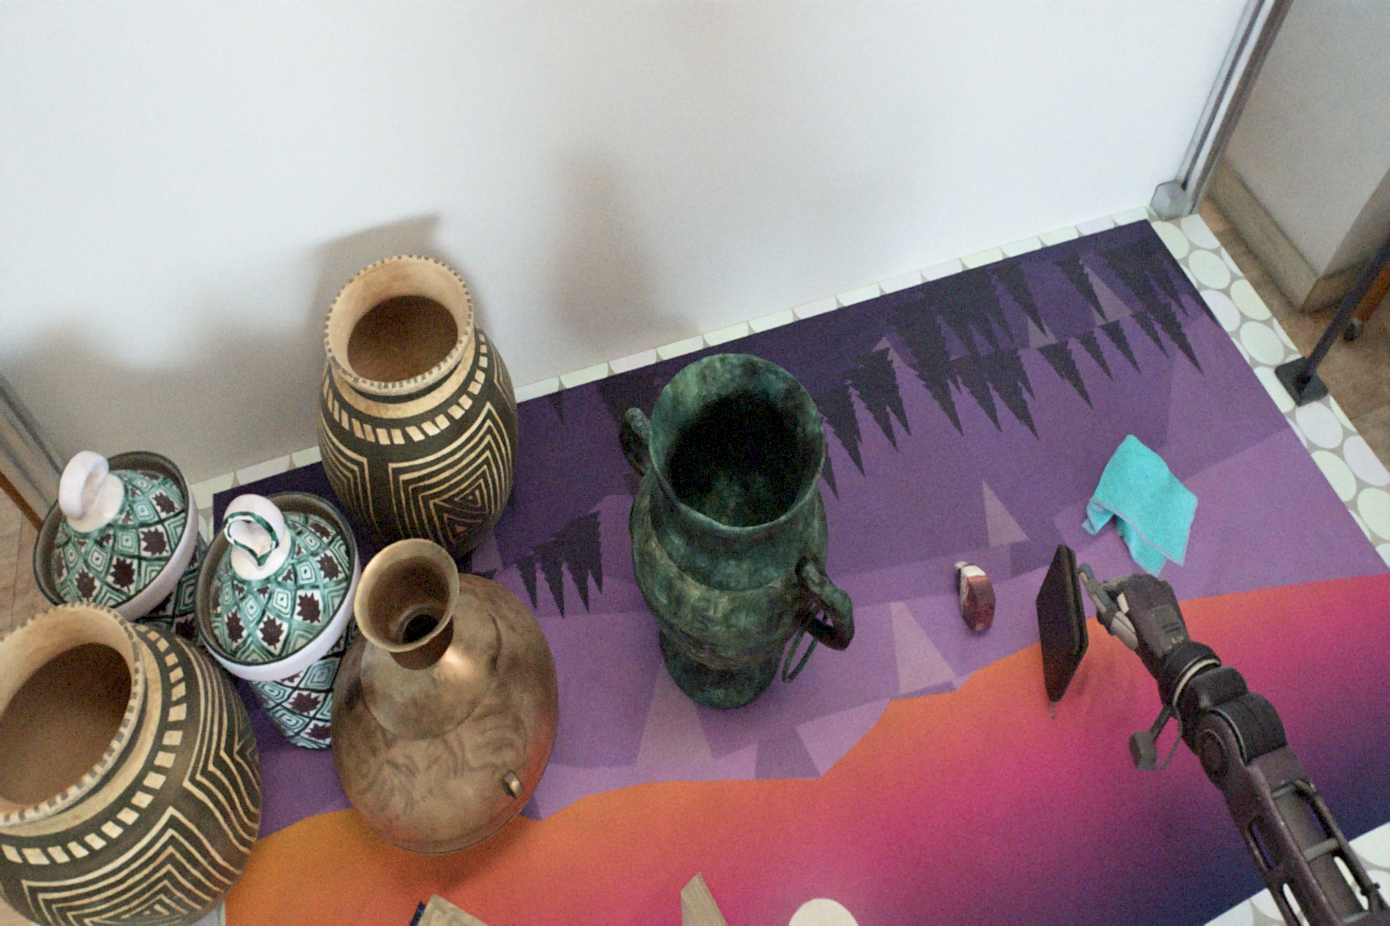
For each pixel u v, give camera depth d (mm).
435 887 930
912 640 1091
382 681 823
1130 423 1272
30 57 784
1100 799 1005
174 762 764
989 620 1077
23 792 833
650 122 1061
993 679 1071
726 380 899
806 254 1292
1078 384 1303
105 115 831
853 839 973
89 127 833
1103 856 974
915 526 1171
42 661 774
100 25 784
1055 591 1051
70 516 836
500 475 1030
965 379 1298
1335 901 720
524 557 1124
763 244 1250
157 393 1049
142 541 881
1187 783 1018
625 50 991
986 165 1309
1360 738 1052
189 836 777
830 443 1231
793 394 883
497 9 911
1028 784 1011
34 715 832
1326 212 2382
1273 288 2557
